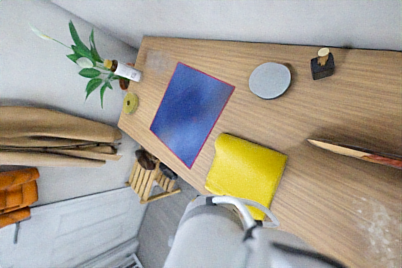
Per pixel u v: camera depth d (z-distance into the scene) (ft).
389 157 0.682
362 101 0.881
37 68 2.427
